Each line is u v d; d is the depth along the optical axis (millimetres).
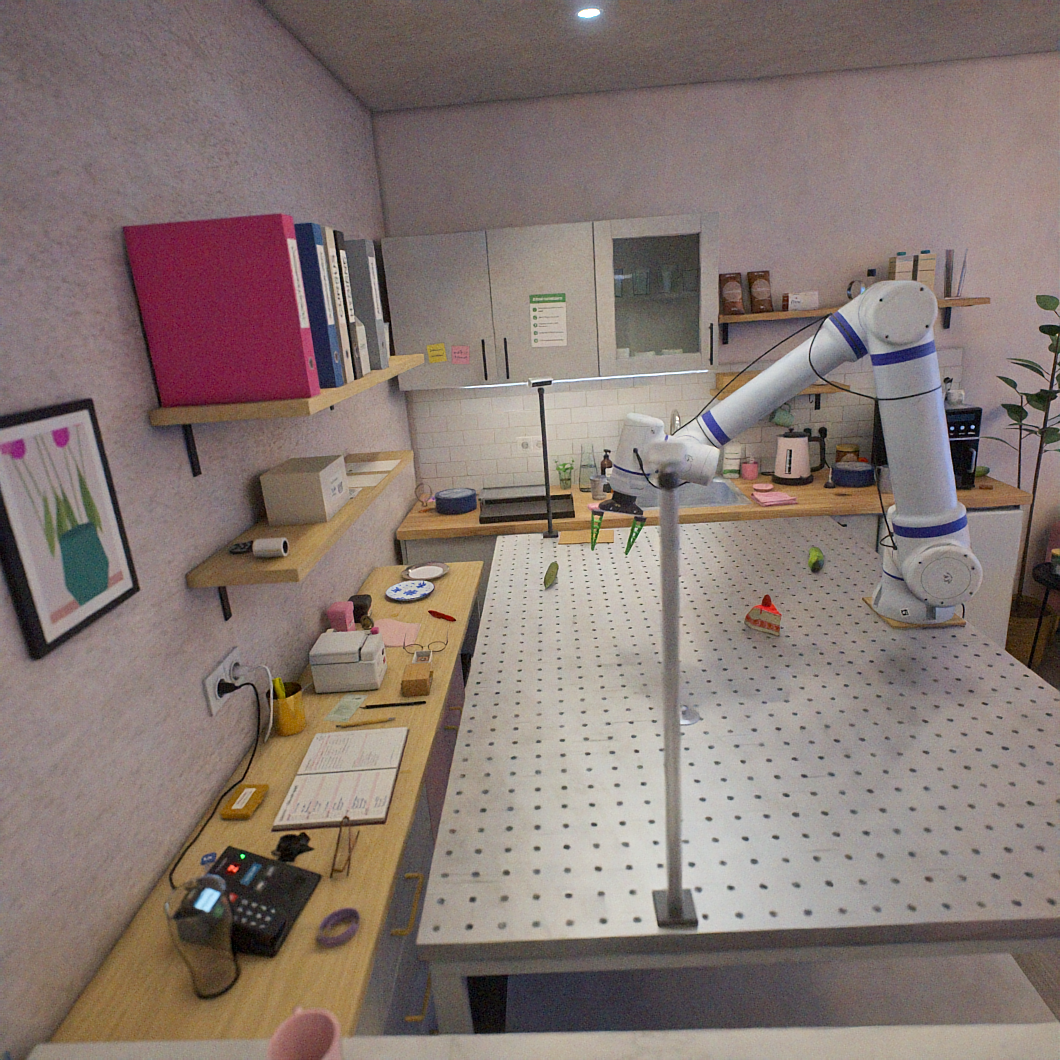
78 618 1071
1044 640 3269
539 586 2324
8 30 1021
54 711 1034
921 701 1548
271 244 1242
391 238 2908
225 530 1575
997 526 2886
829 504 2908
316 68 2381
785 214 3136
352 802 1403
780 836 1200
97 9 1228
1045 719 1456
